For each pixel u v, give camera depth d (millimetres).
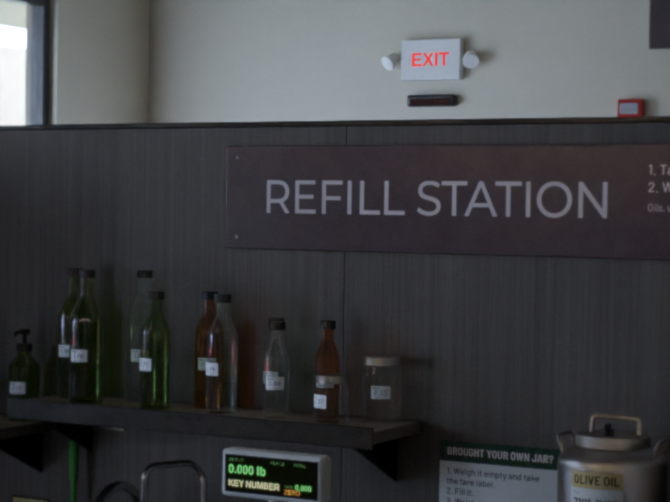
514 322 3403
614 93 8039
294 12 8850
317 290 3613
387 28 8598
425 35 8499
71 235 3915
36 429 3848
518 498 3400
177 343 3781
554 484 3364
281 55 8889
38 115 8575
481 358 3437
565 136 3348
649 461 3055
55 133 3934
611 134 3303
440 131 3475
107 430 3873
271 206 3642
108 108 8969
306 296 3626
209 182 3737
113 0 8985
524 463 3393
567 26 8146
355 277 3570
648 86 7961
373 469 3555
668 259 3235
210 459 3744
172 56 9209
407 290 3513
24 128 3968
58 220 3932
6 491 4013
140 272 3725
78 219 3905
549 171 3344
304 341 3629
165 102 9233
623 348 3296
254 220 3663
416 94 8525
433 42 8423
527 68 8245
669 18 7885
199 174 3749
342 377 3400
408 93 8546
